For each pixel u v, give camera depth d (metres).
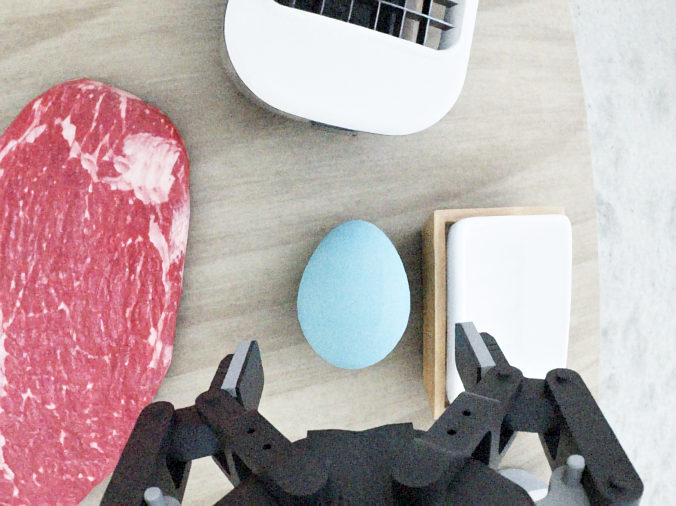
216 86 0.248
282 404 0.281
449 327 0.269
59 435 0.222
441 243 0.263
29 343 0.214
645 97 1.383
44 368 0.217
